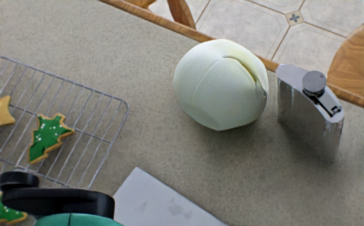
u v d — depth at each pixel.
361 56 1.360
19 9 1.126
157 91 1.048
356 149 0.984
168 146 1.012
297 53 2.093
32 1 1.130
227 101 0.937
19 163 1.024
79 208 0.520
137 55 1.075
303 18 2.137
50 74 1.057
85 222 0.505
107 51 1.082
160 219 0.957
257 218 0.959
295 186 0.972
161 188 0.974
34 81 1.074
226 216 0.964
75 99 1.056
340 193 0.962
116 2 1.114
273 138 1.002
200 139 1.012
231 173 0.987
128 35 1.090
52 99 1.059
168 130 1.022
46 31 1.106
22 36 1.107
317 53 2.087
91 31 1.099
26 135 1.040
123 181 0.998
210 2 2.190
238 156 0.996
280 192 0.970
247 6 2.172
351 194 0.960
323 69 2.065
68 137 1.033
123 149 1.017
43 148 1.001
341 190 0.963
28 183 0.530
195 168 0.995
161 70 1.061
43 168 1.018
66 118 1.024
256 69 0.951
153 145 1.015
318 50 2.090
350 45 1.371
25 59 1.090
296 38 2.113
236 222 0.960
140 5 1.457
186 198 0.967
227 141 1.007
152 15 1.099
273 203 0.965
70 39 1.097
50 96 1.062
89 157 1.017
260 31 2.134
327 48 2.090
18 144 1.036
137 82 1.057
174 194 0.969
